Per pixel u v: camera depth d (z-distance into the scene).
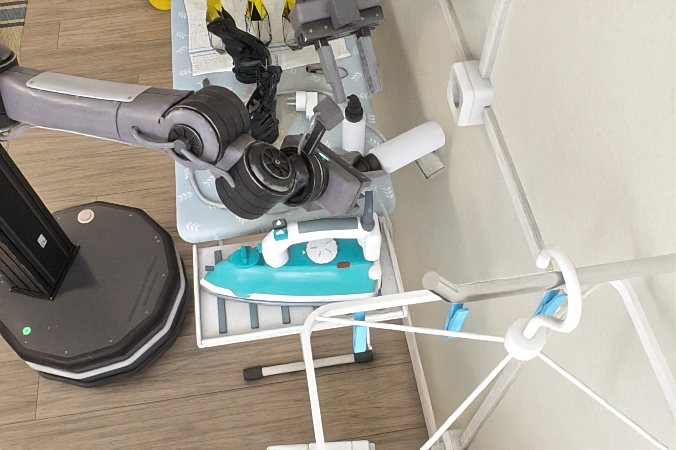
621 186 0.609
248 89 1.254
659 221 0.555
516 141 0.860
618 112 0.596
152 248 1.823
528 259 0.876
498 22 0.840
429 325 1.624
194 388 1.870
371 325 0.501
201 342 0.987
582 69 0.653
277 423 1.813
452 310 0.585
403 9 1.423
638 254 0.596
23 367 1.911
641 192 0.576
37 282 1.672
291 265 0.972
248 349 1.931
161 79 2.536
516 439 1.040
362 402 1.841
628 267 0.342
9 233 1.517
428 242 1.499
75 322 1.705
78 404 1.849
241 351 1.928
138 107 0.644
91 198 2.235
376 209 1.103
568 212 0.732
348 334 1.953
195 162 0.622
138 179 2.276
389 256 1.074
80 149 2.353
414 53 1.377
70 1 2.795
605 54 0.605
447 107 1.176
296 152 0.717
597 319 0.697
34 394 1.867
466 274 1.205
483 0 0.911
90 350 1.663
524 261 0.893
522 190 0.857
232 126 0.644
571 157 0.705
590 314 0.712
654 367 0.524
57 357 1.655
